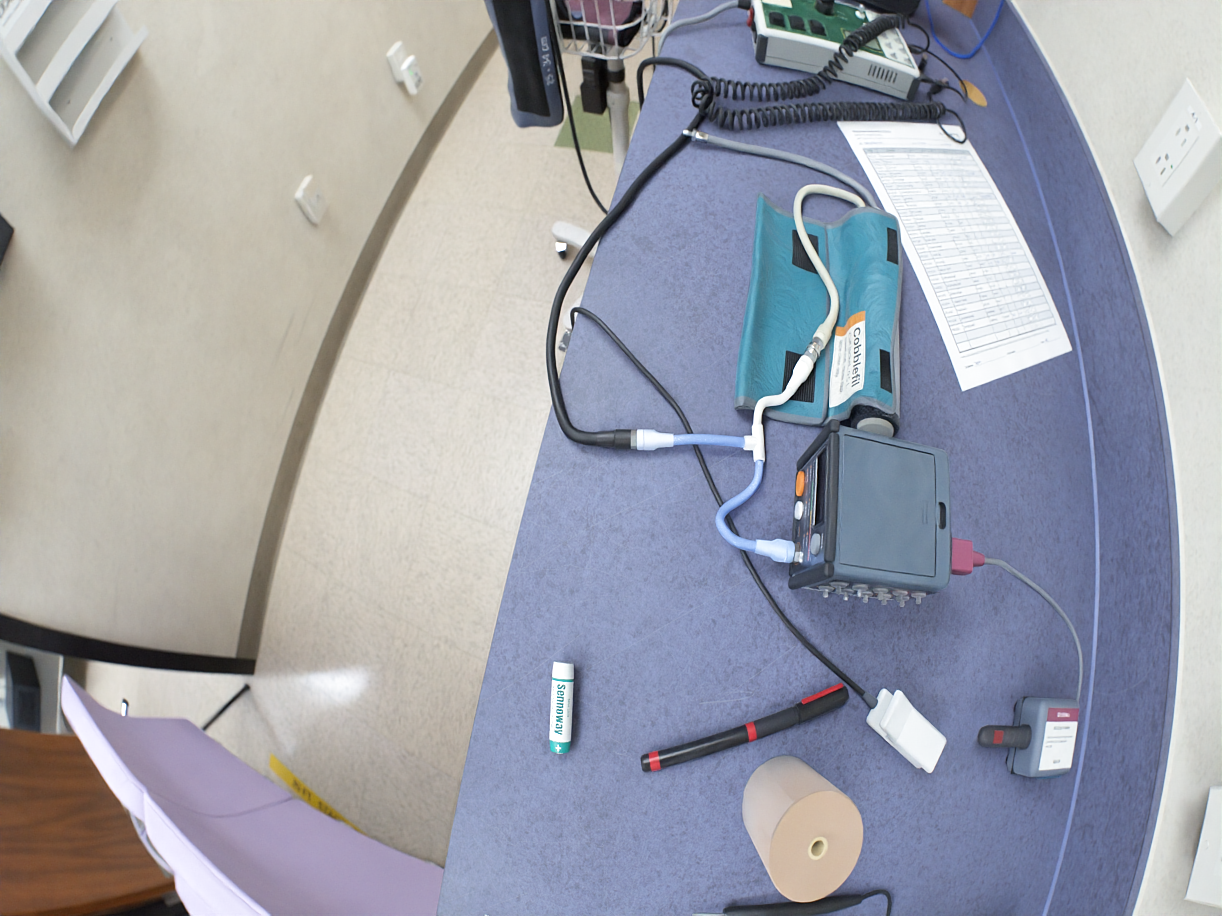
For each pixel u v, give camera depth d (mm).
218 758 720
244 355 1014
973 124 412
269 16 730
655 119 416
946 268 348
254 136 846
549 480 319
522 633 291
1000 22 413
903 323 335
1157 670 149
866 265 311
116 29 308
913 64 386
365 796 1029
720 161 394
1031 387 310
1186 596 141
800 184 382
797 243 359
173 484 802
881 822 233
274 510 1225
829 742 255
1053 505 278
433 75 1543
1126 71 185
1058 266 346
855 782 245
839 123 406
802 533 274
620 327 349
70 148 308
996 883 196
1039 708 207
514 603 297
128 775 339
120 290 553
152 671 1134
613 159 1588
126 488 640
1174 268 171
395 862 684
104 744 349
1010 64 409
